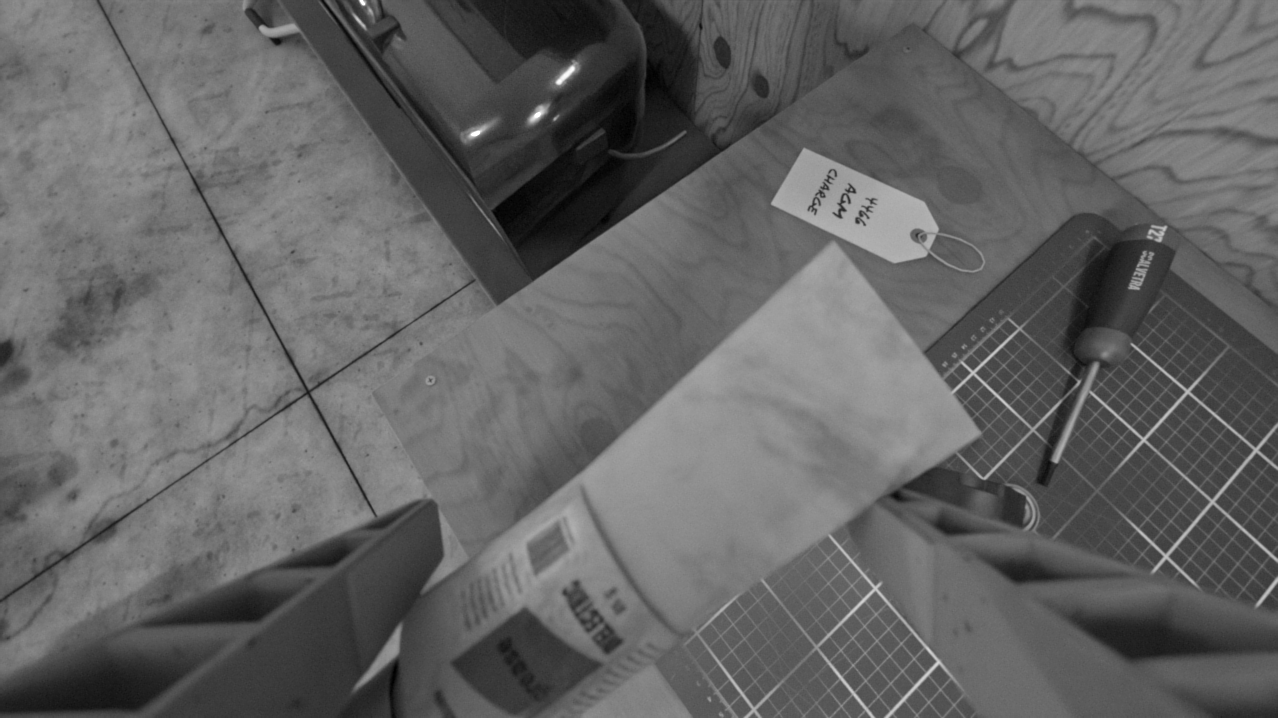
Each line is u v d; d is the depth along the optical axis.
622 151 0.504
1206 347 0.309
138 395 1.265
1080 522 0.281
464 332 0.331
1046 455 0.293
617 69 0.402
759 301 0.332
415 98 0.387
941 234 0.340
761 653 0.266
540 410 0.314
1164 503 0.282
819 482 0.076
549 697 0.067
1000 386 0.306
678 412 0.078
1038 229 0.341
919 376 0.084
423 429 0.312
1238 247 0.317
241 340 1.302
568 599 0.067
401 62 0.384
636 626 0.067
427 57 0.380
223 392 1.260
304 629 0.058
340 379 1.261
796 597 0.274
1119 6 0.293
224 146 1.498
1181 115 0.300
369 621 0.069
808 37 0.504
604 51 0.391
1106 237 0.334
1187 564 0.272
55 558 1.149
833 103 0.379
